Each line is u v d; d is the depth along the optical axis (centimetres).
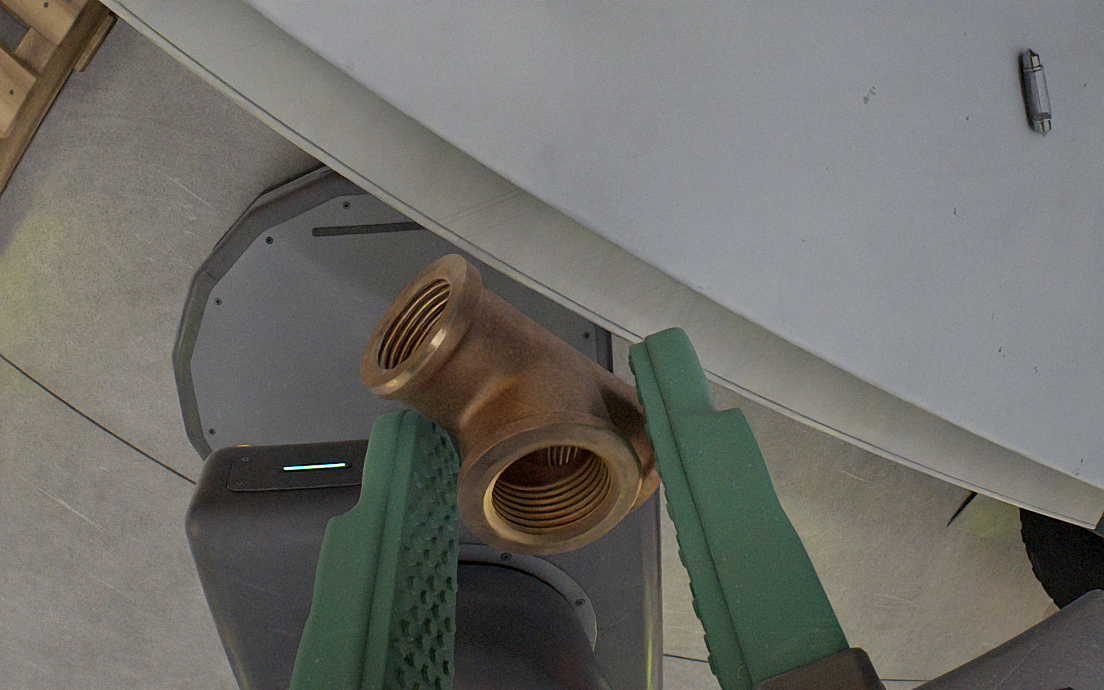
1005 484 29.5
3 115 72.4
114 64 90.6
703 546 7.1
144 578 79.9
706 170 18.8
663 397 10.0
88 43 87.5
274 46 21.7
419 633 7.3
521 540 9.3
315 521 27.7
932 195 21.2
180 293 89.9
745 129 19.3
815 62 20.2
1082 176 23.8
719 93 19.1
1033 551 107.6
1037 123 22.5
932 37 21.7
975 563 129.6
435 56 17.0
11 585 71.0
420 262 77.8
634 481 9.6
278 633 25.7
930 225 21.0
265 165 96.1
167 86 92.8
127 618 77.2
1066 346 23.0
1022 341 22.1
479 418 10.1
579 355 12.2
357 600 7.3
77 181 87.0
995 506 128.6
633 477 9.6
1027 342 22.2
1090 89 24.3
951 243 21.3
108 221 87.8
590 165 17.8
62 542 76.5
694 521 7.5
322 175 77.1
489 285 79.8
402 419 11.3
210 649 80.7
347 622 6.9
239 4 21.5
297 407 71.3
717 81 19.1
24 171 84.4
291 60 21.8
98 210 87.5
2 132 72.2
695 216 18.6
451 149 23.1
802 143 19.8
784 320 19.1
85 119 88.4
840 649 5.1
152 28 20.5
